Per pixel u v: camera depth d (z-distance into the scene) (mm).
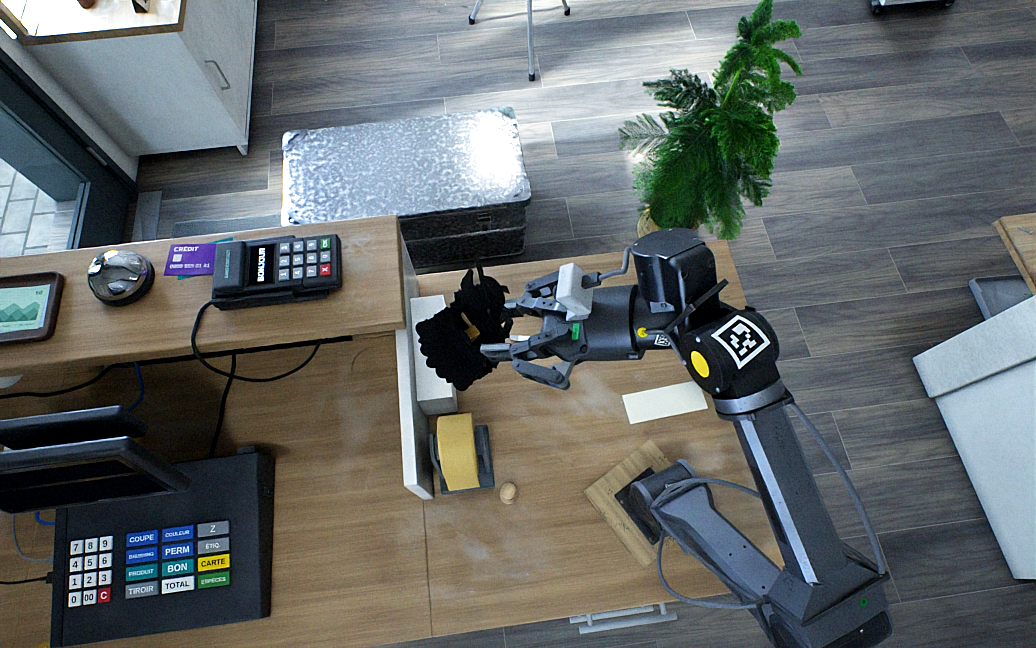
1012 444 1615
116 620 785
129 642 809
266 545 834
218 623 788
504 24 2578
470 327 680
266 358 980
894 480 1775
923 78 2443
